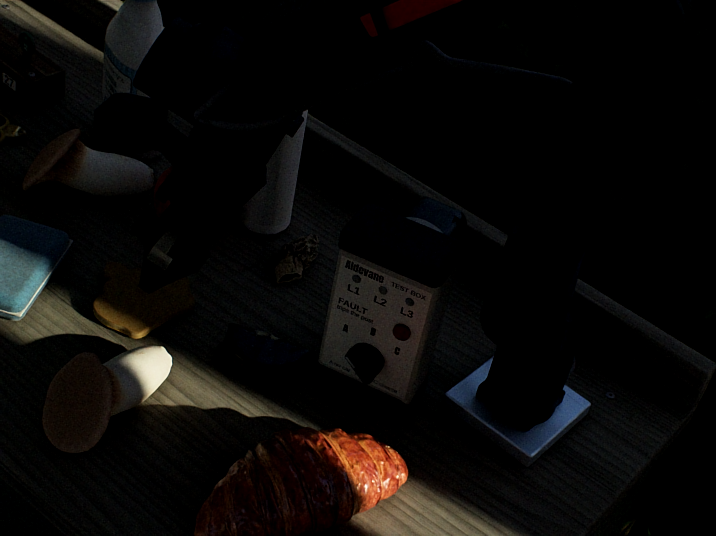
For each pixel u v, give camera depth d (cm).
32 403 93.0
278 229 112.6
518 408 97.7
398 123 231.9
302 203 117.7
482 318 93.0
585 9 74.7
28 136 117.8
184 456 92.0
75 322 100.3
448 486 94.6
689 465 203.4
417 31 80.6
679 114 188.2
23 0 136.6
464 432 99.2
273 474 85.9
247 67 85.5
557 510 94.7
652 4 73.2
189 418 94.9
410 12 80.0
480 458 97.4
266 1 224.8
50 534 92.8
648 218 199.8
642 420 103.9
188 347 100.6
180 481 90.2
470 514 92.9
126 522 86.5
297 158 108.4
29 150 116.2
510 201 220.1
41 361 96.4
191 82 88.0
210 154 91.1
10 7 135.0
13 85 120.8
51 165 107.1
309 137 120.0
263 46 84.1
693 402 105.4
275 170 107.7
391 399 97.8
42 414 92.4
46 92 121.2
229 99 88.2
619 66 80.7
